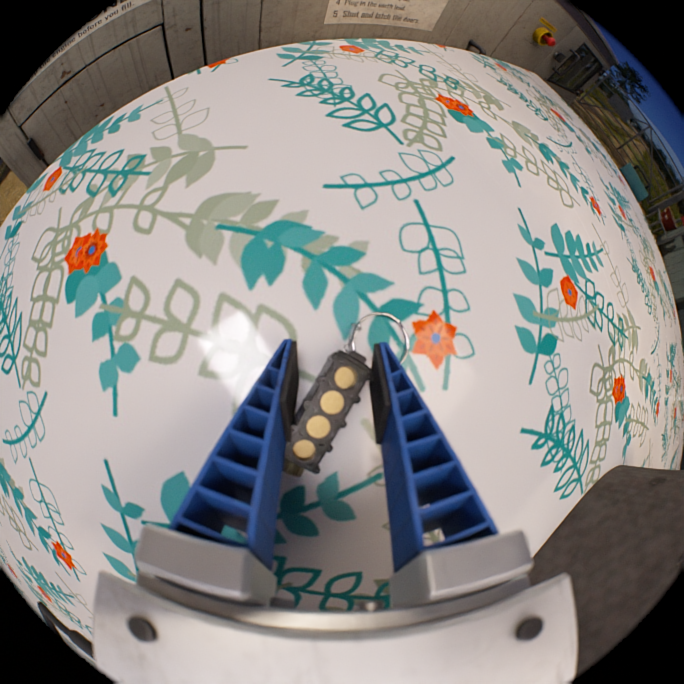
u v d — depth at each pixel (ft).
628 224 0.772
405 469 0.211
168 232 0.404
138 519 0.330
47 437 0.303
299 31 0.690
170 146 0.420
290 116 0.475
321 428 0.322
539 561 0.420
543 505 0.470
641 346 0.645
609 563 0.230
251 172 0.443
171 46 0.440
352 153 0.485
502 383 0.478
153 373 0.375
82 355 0.348
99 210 0.378
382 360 0.337
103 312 0.366
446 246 0.491
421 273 0.473
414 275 0.470
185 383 0.384
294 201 0.449
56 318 0.339
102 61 0.256
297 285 0.432
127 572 0.295
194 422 0.379
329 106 0.497
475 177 0.538
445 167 0.524
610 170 0.858
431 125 0.542
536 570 0.402
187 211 0.414
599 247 0.631
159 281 0.393
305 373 0.418
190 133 0.432
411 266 0.471
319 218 0.453
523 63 1.220
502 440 0.465
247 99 0.466
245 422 0.264
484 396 0.467
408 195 0.492
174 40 0.416
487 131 0.588
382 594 0.386
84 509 0.301
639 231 0.821
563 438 0.498
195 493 0.178
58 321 0.340
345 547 0.391
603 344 0.568
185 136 0.429
